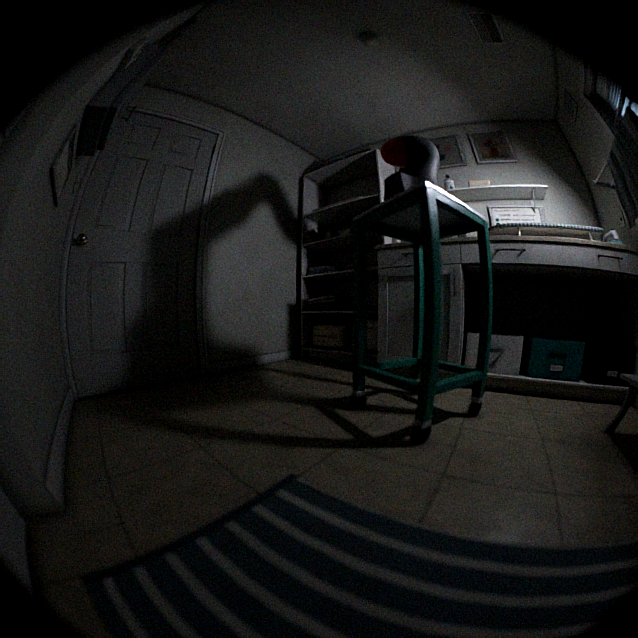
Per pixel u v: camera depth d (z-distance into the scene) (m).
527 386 0.983
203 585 0.179
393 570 0.236
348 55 0.565
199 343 1.392
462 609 0.129
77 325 0.775
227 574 0.213
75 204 0.588
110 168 0.666
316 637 0.114
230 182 1.346
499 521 0.296
